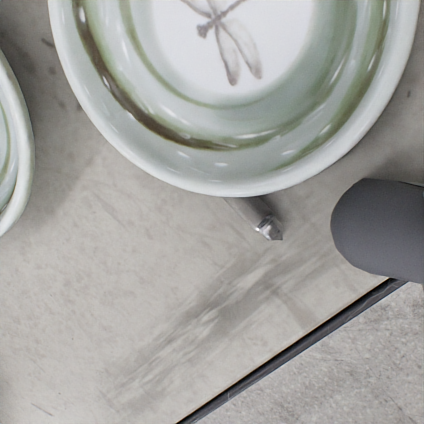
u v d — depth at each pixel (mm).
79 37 147
